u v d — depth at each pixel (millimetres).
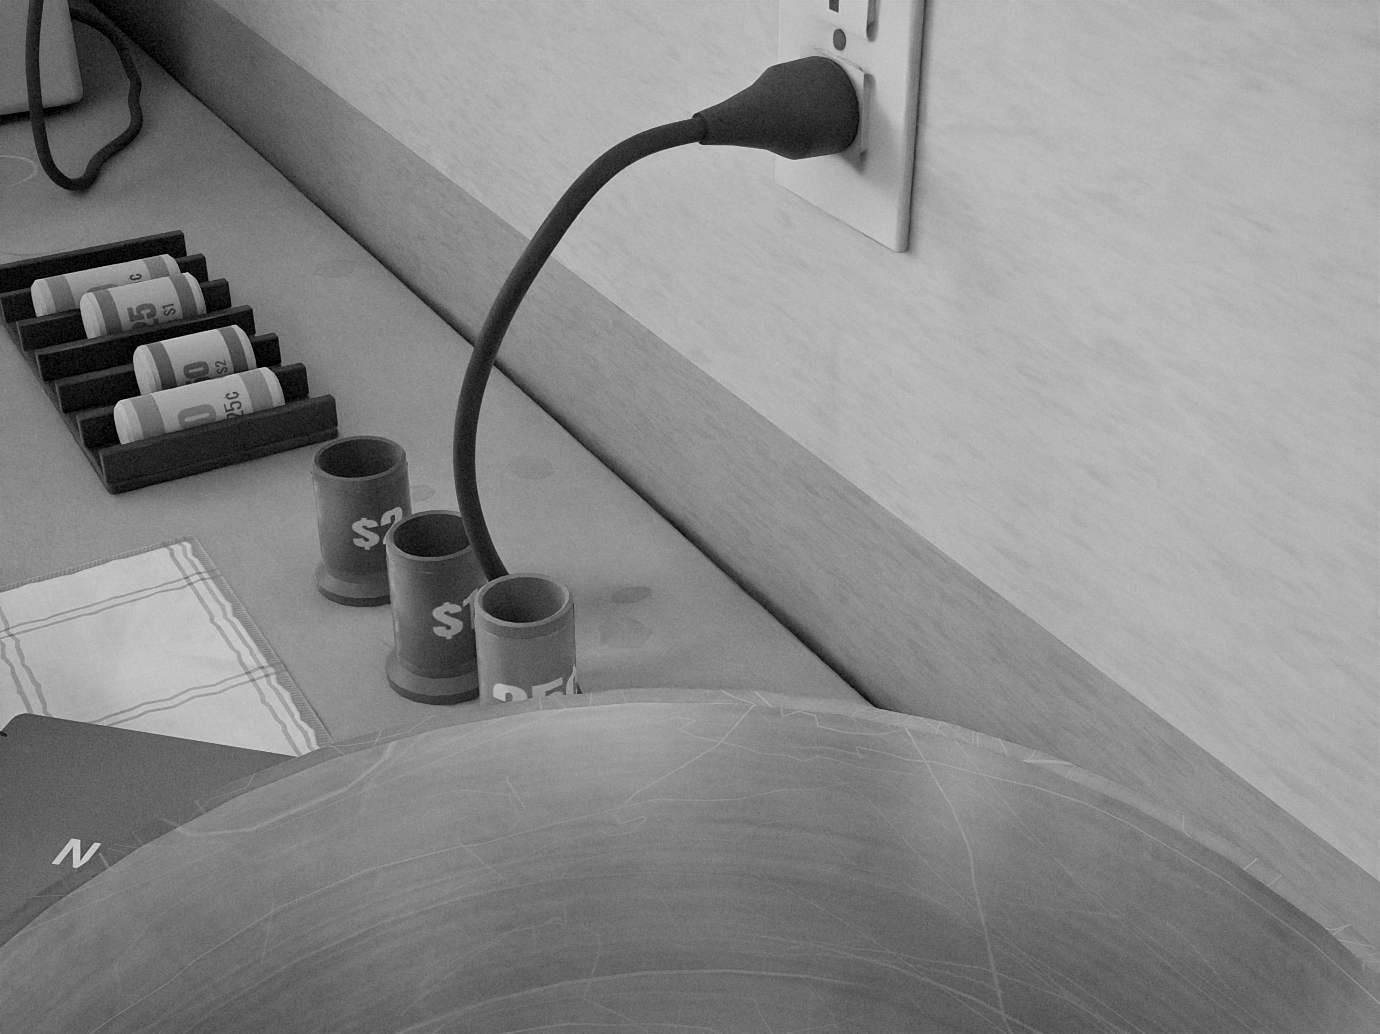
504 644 551
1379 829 449
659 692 327
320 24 969
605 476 766
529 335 833
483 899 323
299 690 635
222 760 582
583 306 774
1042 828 310
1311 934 279
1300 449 438
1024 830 311
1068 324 501
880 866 322
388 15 880
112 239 983
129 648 656
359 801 313
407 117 894
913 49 523
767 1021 329
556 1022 328
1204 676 490
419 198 909
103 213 1015
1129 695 521
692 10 631
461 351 867
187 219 1008
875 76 540
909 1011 322
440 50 836
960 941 317
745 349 662
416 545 634
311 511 740
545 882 326
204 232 992
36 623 670
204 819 298
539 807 324
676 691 328
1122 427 493
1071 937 307
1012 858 313
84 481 760
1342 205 408
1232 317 446
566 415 820
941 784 317
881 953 323
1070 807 307
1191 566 483
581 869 326
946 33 514
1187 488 477
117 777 575
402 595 615
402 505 674
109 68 1239
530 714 322
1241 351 447
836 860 324
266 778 306
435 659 625
